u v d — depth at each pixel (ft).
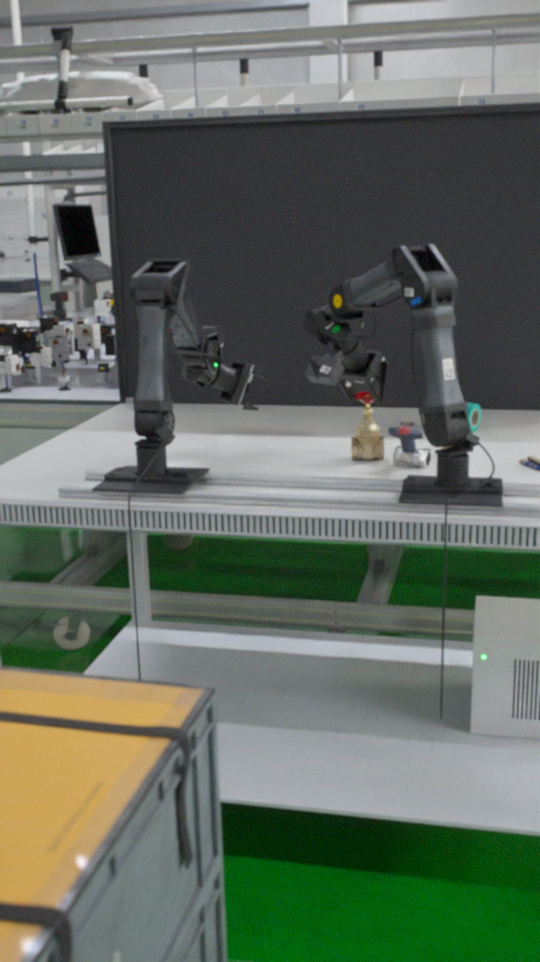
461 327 8.993
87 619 12.290
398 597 12.758
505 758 7.534
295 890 7.308
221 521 6.257
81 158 11.355
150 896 3.924
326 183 8.916
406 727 8.016
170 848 4.133
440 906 7.106
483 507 6.006
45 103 10.989
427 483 6.287
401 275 6.132
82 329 12.546
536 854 7.651
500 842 7.805
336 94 11.178
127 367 9.776
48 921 3.047
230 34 10.671
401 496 6.135
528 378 8.985
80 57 11.336
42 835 3.491
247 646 9.575
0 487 6.881
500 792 7.099
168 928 4.153
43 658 11.235
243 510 6.258
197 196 9.192
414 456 7.105
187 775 4.310
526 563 13.862
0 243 27.761
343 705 8.395
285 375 9.458
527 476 6.853
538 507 5.935
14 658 11.252
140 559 10.085
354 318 6.831
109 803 3.671
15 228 27.685
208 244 9.287
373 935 6.838
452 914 7.023
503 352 8.972
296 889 7.319
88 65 12.089
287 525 6.169
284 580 13.434
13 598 11.394
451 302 6.110
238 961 6.629
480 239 8.761
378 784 7.232
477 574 13.491
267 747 7.765
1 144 34.967
